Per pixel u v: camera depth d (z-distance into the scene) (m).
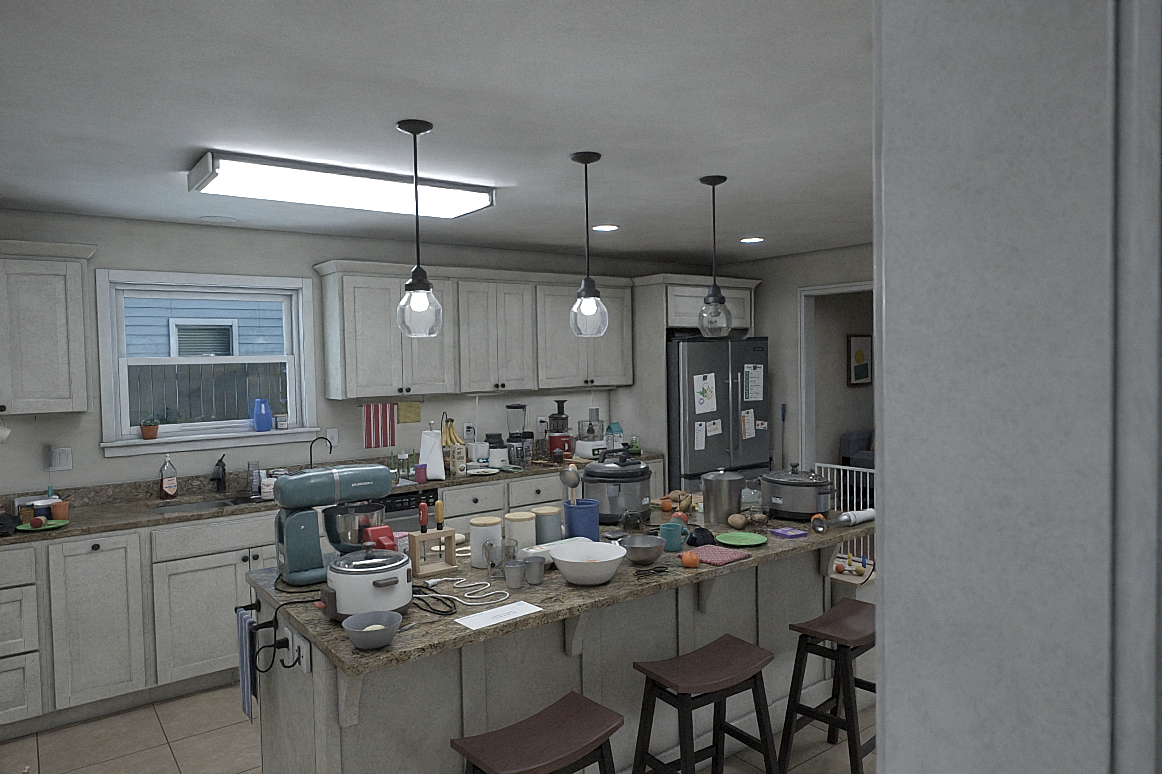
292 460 4.624
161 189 3.409
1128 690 0.368
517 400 5.590
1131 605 0.366
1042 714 0.395
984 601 0.417
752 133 2.713
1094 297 0.369
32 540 3.333
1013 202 0.397
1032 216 0.390
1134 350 0.362
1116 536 0.370
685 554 2.627
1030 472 0.395
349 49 1.911
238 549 3.850
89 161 2.916
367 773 2.195
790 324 6.138
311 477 2.527
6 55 1.908
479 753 1.971
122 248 4.069
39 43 1.841
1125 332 0.363
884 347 0.459
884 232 0.456
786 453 6.219
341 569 2.102
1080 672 0.380
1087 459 0.374
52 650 3.388
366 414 4.609
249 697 2.487
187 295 4.368
